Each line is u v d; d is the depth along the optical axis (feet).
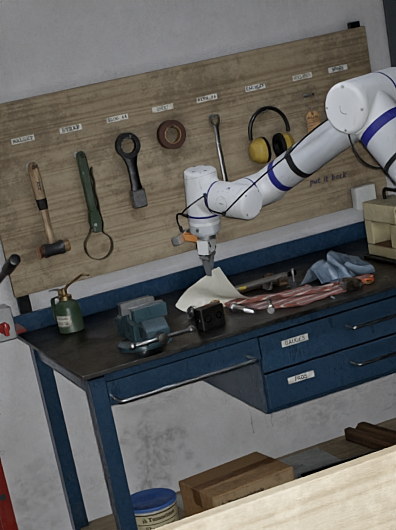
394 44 14.625
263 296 12.883
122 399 11.693
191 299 13.068
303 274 13.739
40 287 13.438
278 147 14.086
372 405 15.673
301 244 14.599
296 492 3.515
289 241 14.543
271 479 13.048
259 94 13.956
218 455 14.950
